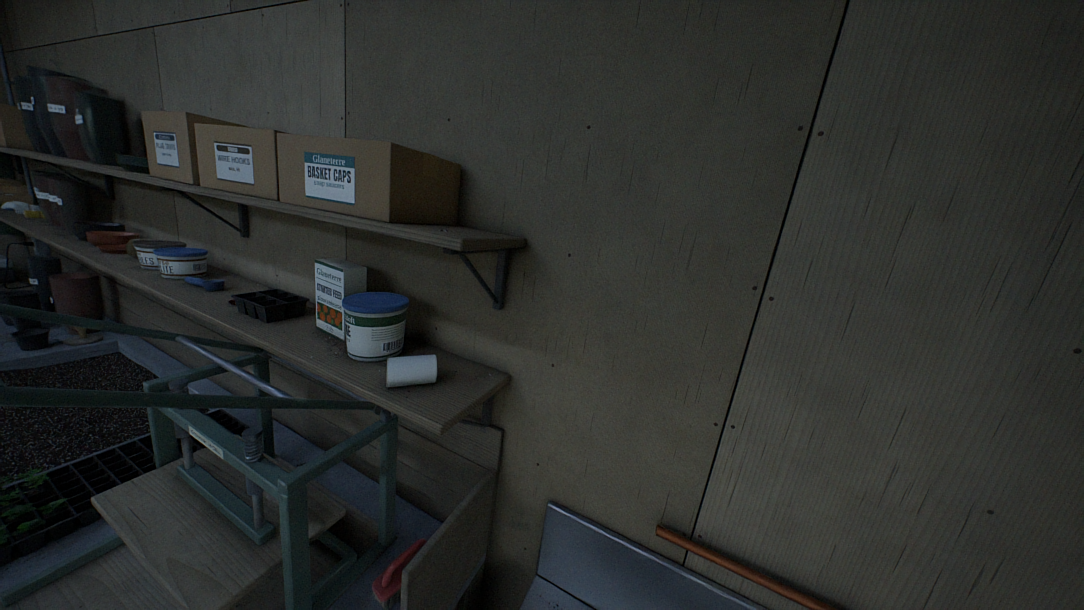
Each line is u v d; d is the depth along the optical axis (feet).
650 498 2.537
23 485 2.950
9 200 6.670
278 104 3.605
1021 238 1.560
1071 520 1.636
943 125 1.606
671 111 2.072
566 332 2.609
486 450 3.051
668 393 2.355
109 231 5.091
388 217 2.155
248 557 2.337
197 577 2.182
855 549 2.033
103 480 3.241
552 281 2.590
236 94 3.886
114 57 4.985
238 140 2.674
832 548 2.084
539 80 2.384
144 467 3.391
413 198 2.310
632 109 2.162
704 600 2.410
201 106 4.228
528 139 2.489
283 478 2.128
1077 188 1.469
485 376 2.781
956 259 1.659
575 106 2.309
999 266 1.603
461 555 2.742
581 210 2.407
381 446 2.869
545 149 2.446
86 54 5.362
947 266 1.676
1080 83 1.422
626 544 2.610
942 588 1.888
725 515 2.324
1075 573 1.659
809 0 1.732
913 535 1.905
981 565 1.802
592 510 2.767
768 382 2.086
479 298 2.904
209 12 3.853
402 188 2.204
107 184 5.674
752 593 2.332
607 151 2.268
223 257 4.588
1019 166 1.528
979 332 1.666
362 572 2.875
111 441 4.018
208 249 4.724
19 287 7.385
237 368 2.482
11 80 7.048
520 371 2.847
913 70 1.618
